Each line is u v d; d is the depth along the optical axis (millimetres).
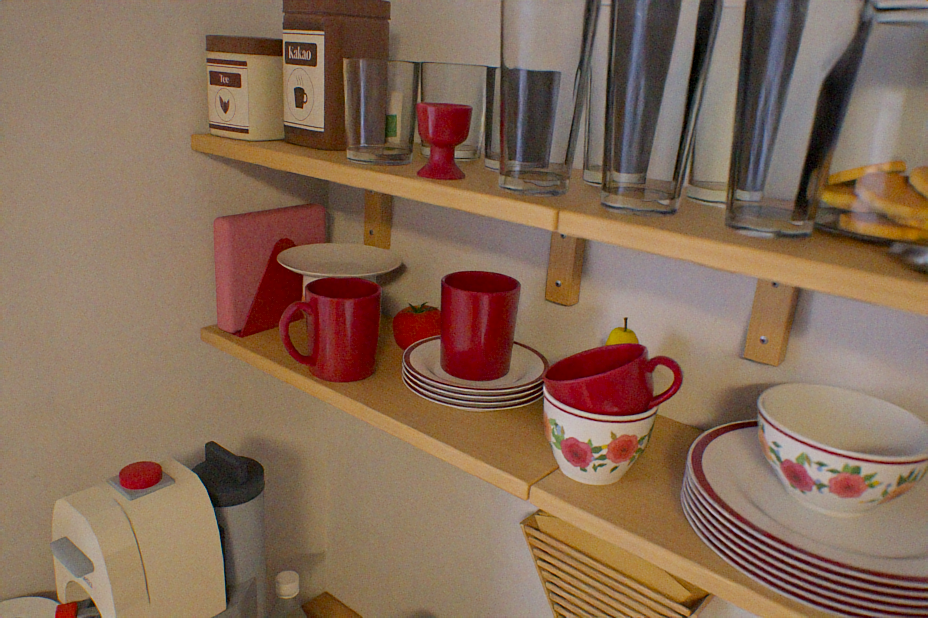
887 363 640
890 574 473
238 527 823
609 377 601
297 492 1164
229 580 839
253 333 932
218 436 1023
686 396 767
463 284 811
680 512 616
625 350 673
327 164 726
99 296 848
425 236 958
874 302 440
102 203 825
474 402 728
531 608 970
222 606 795
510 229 869
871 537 532
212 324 971
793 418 617
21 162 753
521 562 965
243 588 838
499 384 773
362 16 779
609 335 732
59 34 750
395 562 1135
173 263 907
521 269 870
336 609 1228
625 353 673
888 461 503
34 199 771
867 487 515
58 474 864
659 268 758
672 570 566
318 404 1151
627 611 806
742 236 514
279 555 1169
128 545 708
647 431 628
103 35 782
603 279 802
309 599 1248
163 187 873
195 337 956
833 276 451
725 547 531
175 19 835
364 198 1017
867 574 470
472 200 618
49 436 845
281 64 839
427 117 646
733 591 537
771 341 679
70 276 818
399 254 995
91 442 885
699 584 553
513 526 961
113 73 799
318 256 949
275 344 906
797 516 551
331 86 780
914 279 430
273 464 1112
